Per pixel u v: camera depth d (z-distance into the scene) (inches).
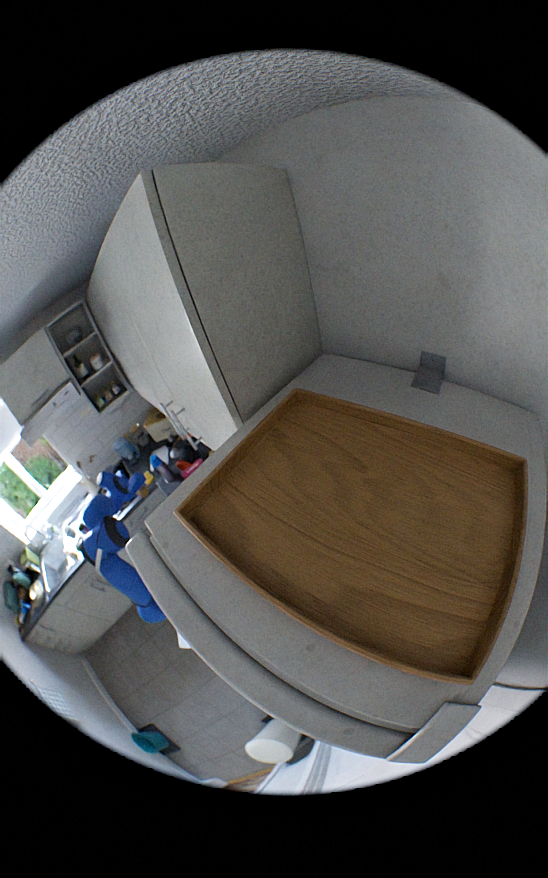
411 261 12.73
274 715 3.76
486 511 8.04
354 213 12.40
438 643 4.68
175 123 4.04
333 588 7.85
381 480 11.14
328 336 22.75
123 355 34.68
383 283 15.44
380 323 18.13
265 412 17.67
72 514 46.08
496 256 8.03
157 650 42.75
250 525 10.84
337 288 18.35
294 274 17.28
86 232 14.33
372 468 11.80
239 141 9.63
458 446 10.79
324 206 13.14
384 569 7.91
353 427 14.26
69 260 18.52
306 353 22.20
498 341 11.75
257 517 11.11
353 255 15.22
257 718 24.81
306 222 15.09
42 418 30.74
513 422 11.32
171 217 8.27
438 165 5.70
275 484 12.41
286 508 11.20
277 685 5.08
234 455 13.39
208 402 18.62
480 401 13.57
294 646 6.38
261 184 10.96
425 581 6.94
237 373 16.40
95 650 35.50
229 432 20.03
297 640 6.58
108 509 24.70
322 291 19.49
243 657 6.28
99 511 22.44
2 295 8.70
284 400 15.99
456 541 7.68
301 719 3.48
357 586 7.68
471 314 12.21
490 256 8.37
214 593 8.62
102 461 59.16
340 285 17.96
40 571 31.94
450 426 12.79
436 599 6.18
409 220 10.47
